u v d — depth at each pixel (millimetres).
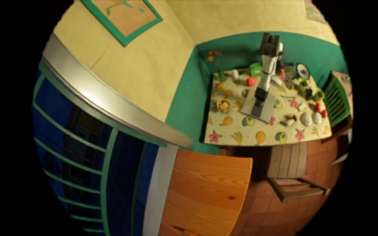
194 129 680
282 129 437
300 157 418
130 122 223
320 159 346
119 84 262
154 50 385
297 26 216
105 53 197
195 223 252
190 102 648
